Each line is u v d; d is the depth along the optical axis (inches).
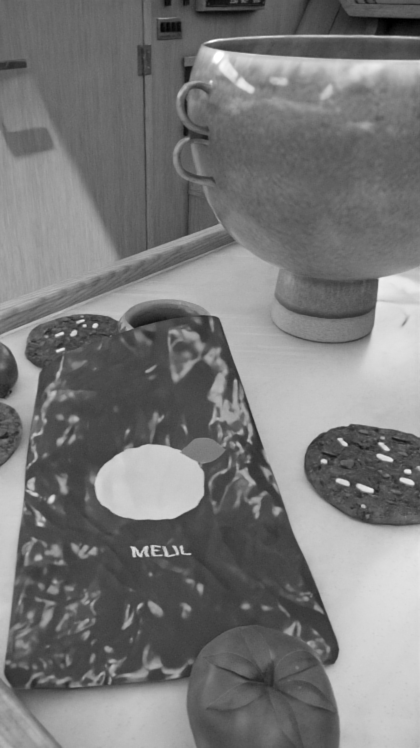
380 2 78.66
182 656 10.69
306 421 17.02
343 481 14.32
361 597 12.10
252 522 13.64
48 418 15.72
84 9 60.36
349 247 16.51
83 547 12.60
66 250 69.75
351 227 15.95
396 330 21.55
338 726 8.79
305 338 20.86
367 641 11.29
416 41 20.56
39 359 19.25
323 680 9.02
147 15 65.90
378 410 17.47
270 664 8.76
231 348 20.45
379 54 21.43
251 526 13.55
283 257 17.87
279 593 11.68
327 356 20.02
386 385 18.57
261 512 13.79
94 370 16.14
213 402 15.17
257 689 8.73
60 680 10.29
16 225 63.76
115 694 10.43
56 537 12.94
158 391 15.42
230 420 15.04
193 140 16.74
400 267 17.60
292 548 12.98
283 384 18.60
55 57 59.99
